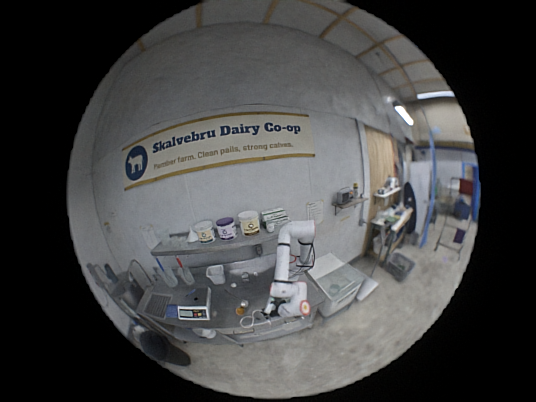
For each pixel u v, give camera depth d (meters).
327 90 1.062
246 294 0.797
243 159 1.004
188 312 0.474
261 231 0.977
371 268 1.498
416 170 1.558
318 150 1.215
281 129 1.053
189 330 0.567
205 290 0.715
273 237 0.898
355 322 0.696
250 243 0.851
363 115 1.356
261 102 0.963
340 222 1.471
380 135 1.580
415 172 1.597
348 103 1.217
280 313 0.403
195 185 0.931
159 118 0.688
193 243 0.818
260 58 0.829
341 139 1.291
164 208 0.858
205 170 0.939
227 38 0.613
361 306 0.896
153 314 0.311
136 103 0.472
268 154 1.066
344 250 1.621
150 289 0.554
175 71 0.583
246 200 1.081
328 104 1.154
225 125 0.912
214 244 0.810
